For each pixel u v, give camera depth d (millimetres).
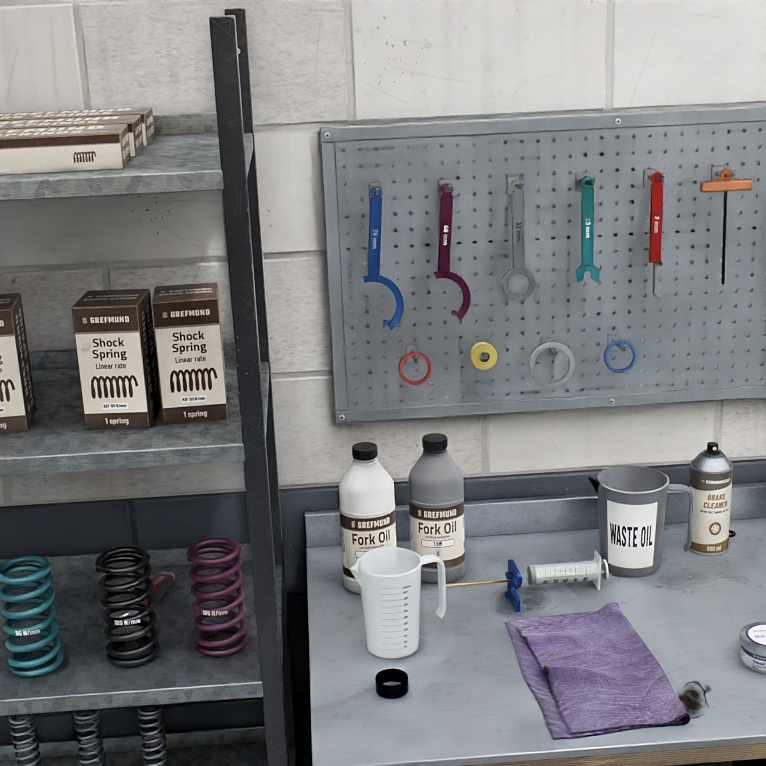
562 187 1932
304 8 1842
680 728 1561
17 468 1614
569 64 1894
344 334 1983
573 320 2002
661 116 1907
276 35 1851
